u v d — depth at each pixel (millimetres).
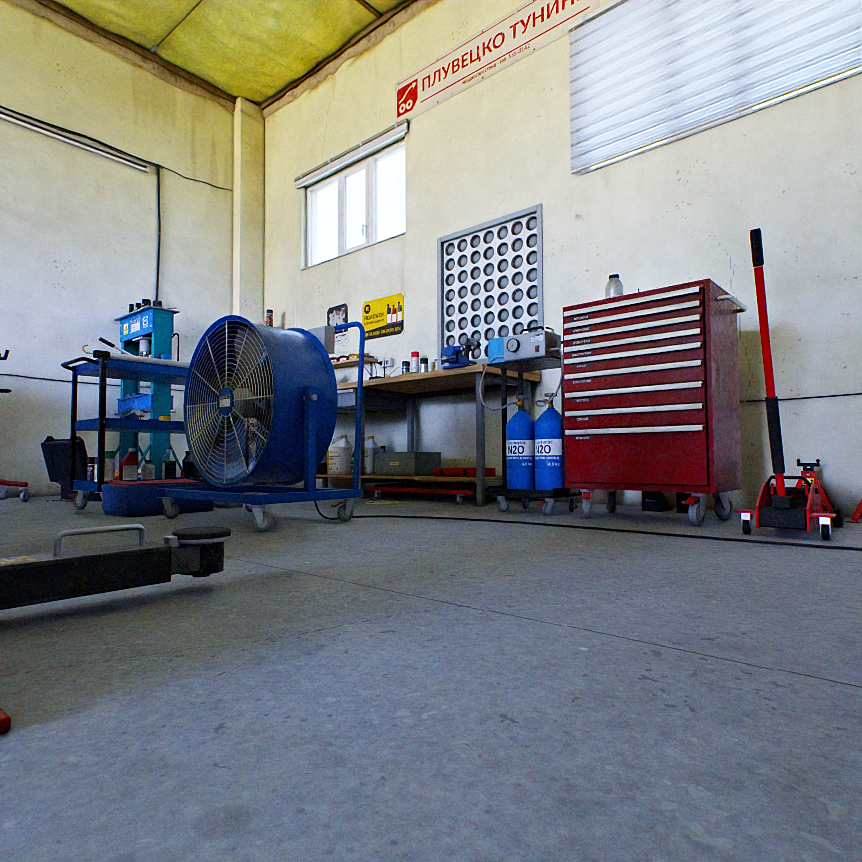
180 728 626
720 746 584
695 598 1193
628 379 2623
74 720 650
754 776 530
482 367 3469
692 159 3387
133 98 5483
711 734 609
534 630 970
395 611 1094
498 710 664
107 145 5277
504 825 459
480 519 2678
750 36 3177
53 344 4906
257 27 5134
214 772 538
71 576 1061
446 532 2265
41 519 2883
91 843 443
